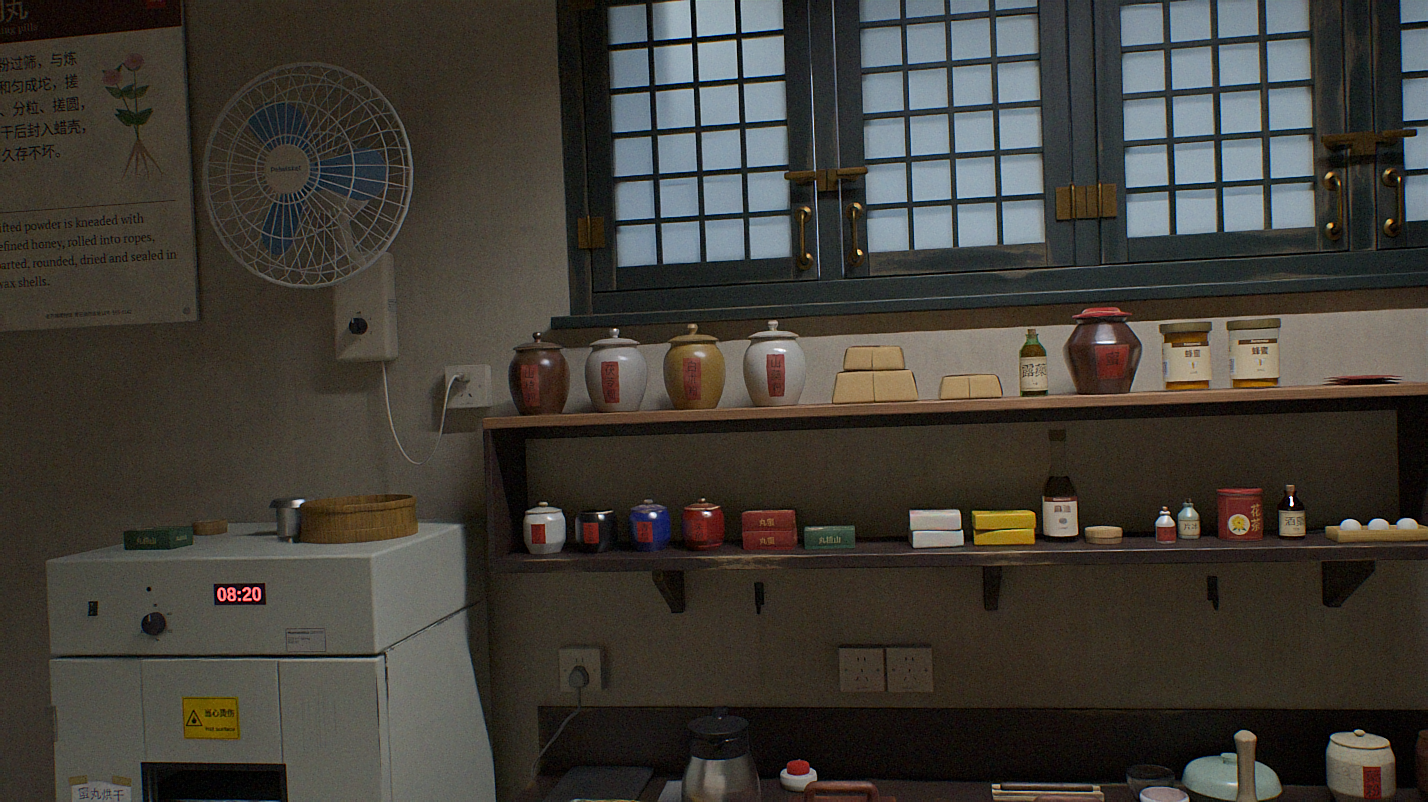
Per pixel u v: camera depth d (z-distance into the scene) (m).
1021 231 2.179
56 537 2.488
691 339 2.092
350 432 2.374
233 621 1.850
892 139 2.212
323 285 2.119
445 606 2.083
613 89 2.279
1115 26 2.121
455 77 2.315
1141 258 2.128
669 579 2.141
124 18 2.394
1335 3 2.061
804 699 2.244
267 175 2.059
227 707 1.851
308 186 2.050
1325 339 2.074
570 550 2.190
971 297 2.140
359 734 1.817
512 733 2.340
